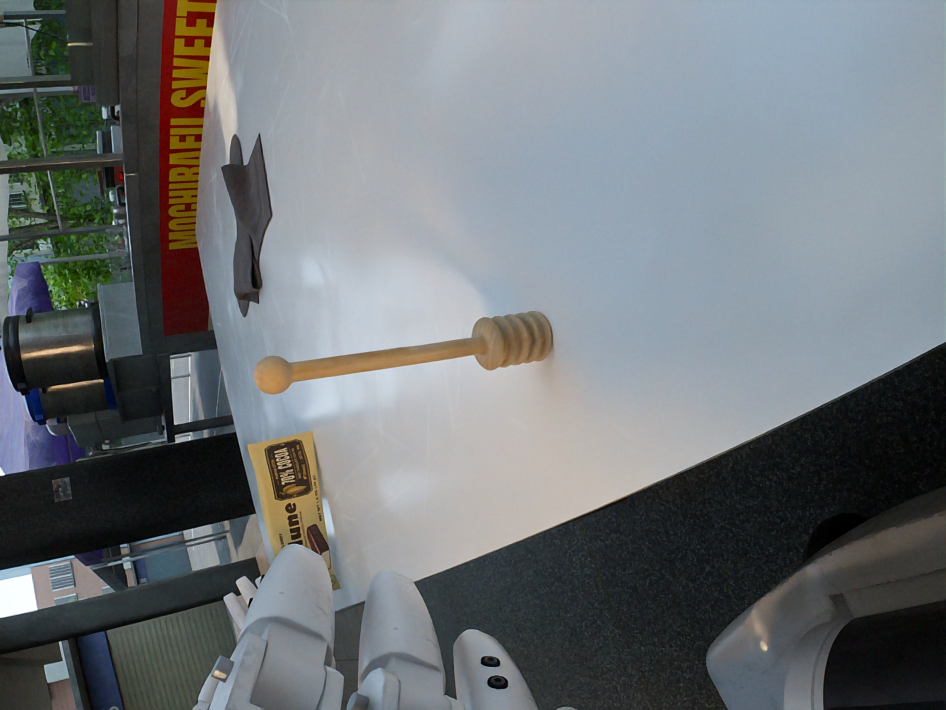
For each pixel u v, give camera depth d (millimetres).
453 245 288
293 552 103
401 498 393
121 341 1823
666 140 172
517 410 261
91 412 2203
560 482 242
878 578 500
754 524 985
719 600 1068
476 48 247
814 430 870
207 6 875
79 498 2309
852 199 128
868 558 508
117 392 1994
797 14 130
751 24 141
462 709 83
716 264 164
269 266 624
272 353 668
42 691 7527
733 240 158
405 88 307
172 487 2499
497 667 103
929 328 117
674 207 174
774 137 142
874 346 129
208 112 872
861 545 513
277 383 183
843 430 829
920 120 111
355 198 387
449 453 323
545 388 241
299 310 542
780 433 923
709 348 171
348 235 407
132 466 2465
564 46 202
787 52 135
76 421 2162
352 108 372
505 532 284
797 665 462
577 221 211
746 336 159
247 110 633
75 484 2327
